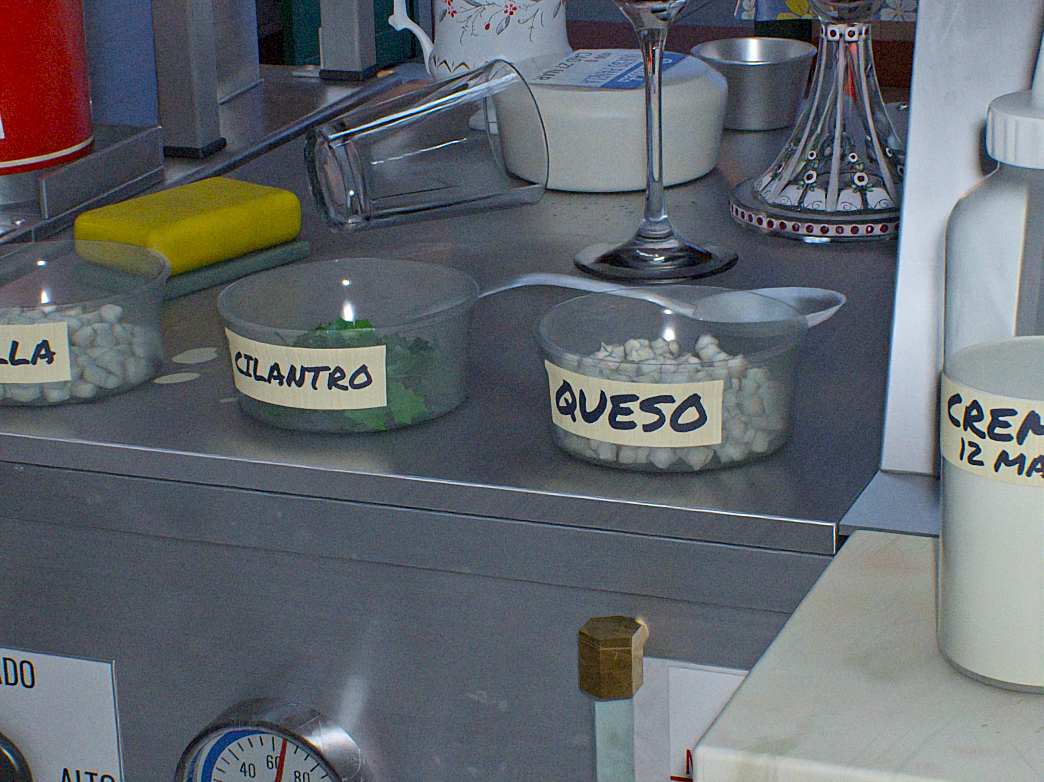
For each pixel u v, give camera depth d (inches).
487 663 38.19
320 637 39.10
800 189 49.00
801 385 40.78
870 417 39.29
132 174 53.07
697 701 37.01
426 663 38.56
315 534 38.40
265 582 39.16
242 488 38.69
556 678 37.84
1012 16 36.34
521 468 37.70
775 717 29.84
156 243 45.81
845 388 40.58
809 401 40.06
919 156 36.81
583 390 37.29
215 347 43.52
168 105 55.91
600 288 43.45
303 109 60.26
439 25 57.03
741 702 30.24
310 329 41.58
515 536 37.20
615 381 36.87
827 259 47.34
